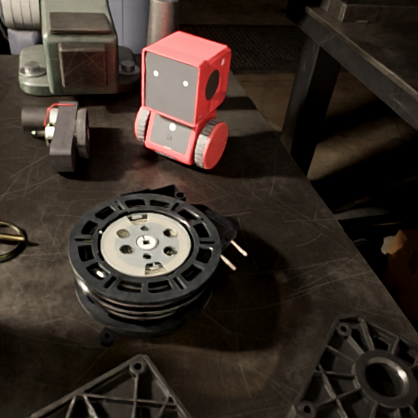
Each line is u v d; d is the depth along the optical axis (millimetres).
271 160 556
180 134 498
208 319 370
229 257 425
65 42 545
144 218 388
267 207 487
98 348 340
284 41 3436
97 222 369
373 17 1010
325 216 486
